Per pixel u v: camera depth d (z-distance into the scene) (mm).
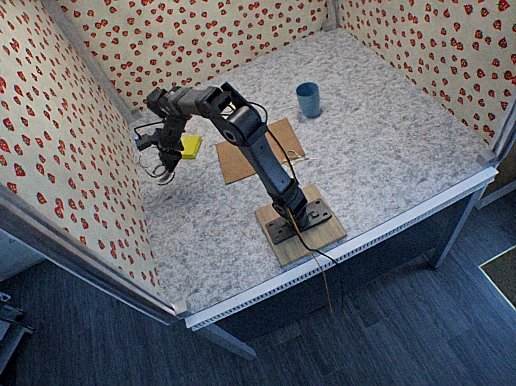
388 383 1428
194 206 1151
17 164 574
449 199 922
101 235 788
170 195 1210
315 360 1573
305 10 1471
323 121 1220
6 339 1964
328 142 1157
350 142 1131
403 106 1162
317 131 1199
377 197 985
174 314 899
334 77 1347
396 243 1567
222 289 950
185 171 1259
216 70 1547
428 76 1113
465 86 964
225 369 1657
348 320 1641
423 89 1176
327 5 1479
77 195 757
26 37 827
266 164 812
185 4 1274
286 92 1368
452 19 887
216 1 1308
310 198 1025
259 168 805
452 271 1629
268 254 975
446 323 1501
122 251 864
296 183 863
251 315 1557
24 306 2221
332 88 1311
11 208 453
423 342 1484
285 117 1284
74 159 823
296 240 957
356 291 1714
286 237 960
